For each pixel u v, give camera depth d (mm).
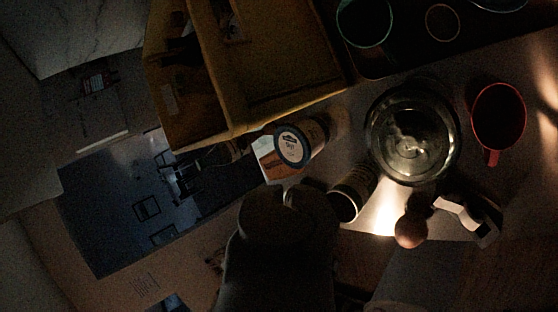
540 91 89
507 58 127
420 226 275
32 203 174
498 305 442
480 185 207
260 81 235
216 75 194
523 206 131
